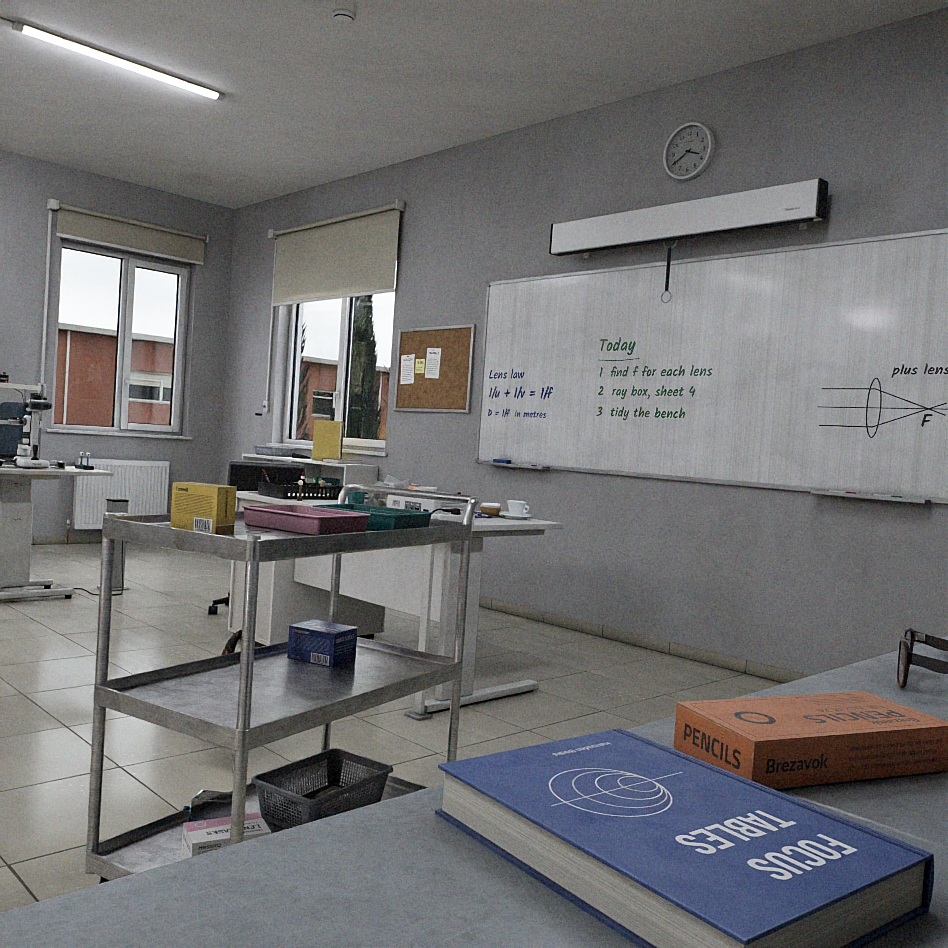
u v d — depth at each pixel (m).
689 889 0.402
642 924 0.410
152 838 1.986
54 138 6.640
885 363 4.073
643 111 5.087
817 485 4.289
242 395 8.237
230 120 5.997
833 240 4.277
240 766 1.638
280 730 1.712
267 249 7.981
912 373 3.987
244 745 1.638
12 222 7.105
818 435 4.291
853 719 0.671
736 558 4.605
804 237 4.381
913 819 0.578
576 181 5.430
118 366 7.876
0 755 2.802
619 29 4.343
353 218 7.000
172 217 8.010
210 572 6.579
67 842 2.259
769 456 4.470
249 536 1.623
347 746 3.092
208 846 1.798
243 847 0.478
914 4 3.929
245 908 0.417
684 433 4.826
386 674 2.170
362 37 4.617
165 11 4.473
